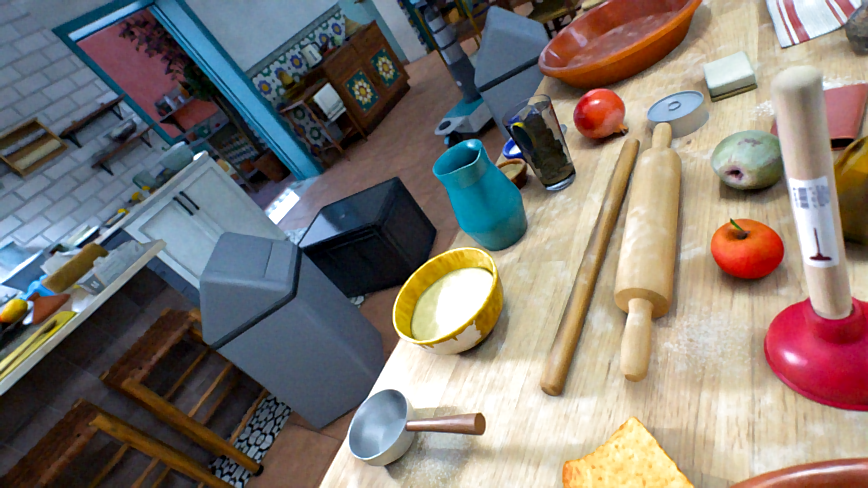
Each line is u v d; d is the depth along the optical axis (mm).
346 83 4692
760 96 687
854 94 570
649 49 886
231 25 4240
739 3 929
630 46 868
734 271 467
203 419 2073
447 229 2565
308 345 1689
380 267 2345
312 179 4856
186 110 6018
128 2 3612
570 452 448
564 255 656
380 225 2164
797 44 732
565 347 513
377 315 2308
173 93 5805
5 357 1667
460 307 625
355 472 571
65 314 1659
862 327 353
